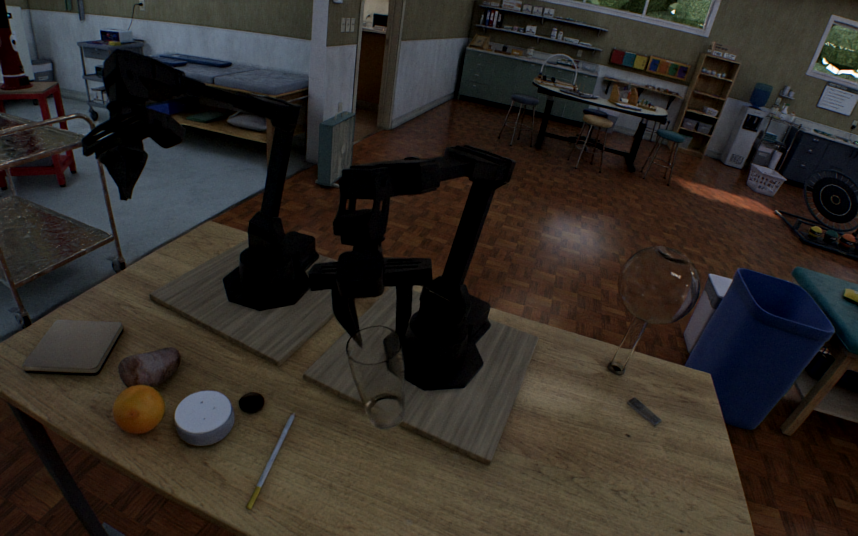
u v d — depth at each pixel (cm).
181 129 70.6
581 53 716.5
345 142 378.2
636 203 442.2
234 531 61.6
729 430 191.6
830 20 573.0
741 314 180.3
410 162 53.9
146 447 68.9
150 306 98.4
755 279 198.9
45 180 305.6
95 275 221.3
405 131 538.9
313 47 350.6
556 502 71.9
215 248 123.1
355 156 434.7
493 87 739.6
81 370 77.6
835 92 612.6
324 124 331.3
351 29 375.3
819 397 177.7
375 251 47.3
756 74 643.1
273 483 67.9
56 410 70.9
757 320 169.5
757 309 169.4
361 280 44.2
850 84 600.6
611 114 718.3
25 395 72.0
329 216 317.0
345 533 62.9
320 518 64.3
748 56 635.6
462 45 737.6
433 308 89.7
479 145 532.6
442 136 543.0
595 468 78.7
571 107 714.9
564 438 84.0
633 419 90.3
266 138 367.0
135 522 123.6
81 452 138.9
